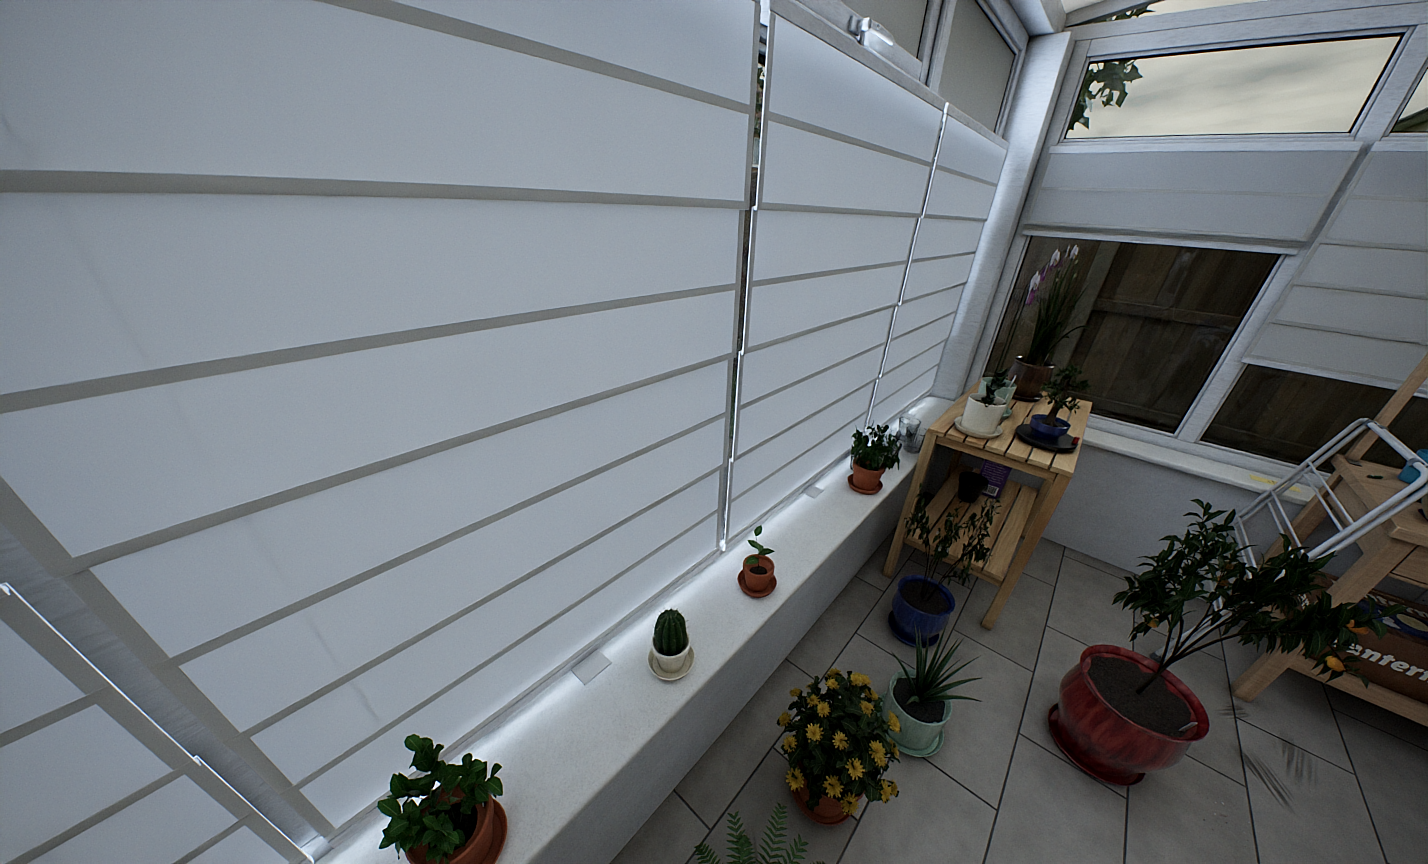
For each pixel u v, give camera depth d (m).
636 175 0.599
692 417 0.908
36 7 0.251
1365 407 2.321
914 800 1.263
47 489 0.325
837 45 0.810
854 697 1.058
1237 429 2.692
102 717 0.398
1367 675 1.404
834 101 0.862
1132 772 1.248
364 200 0.407
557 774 0.768
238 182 0.339
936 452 2.547
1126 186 1.749
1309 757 1.372
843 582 1.943
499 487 0.632
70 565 0.346
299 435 0.432
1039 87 1.748
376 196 0.405
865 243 1.192
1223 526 1.063
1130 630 1.816
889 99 1.011
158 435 0.360
